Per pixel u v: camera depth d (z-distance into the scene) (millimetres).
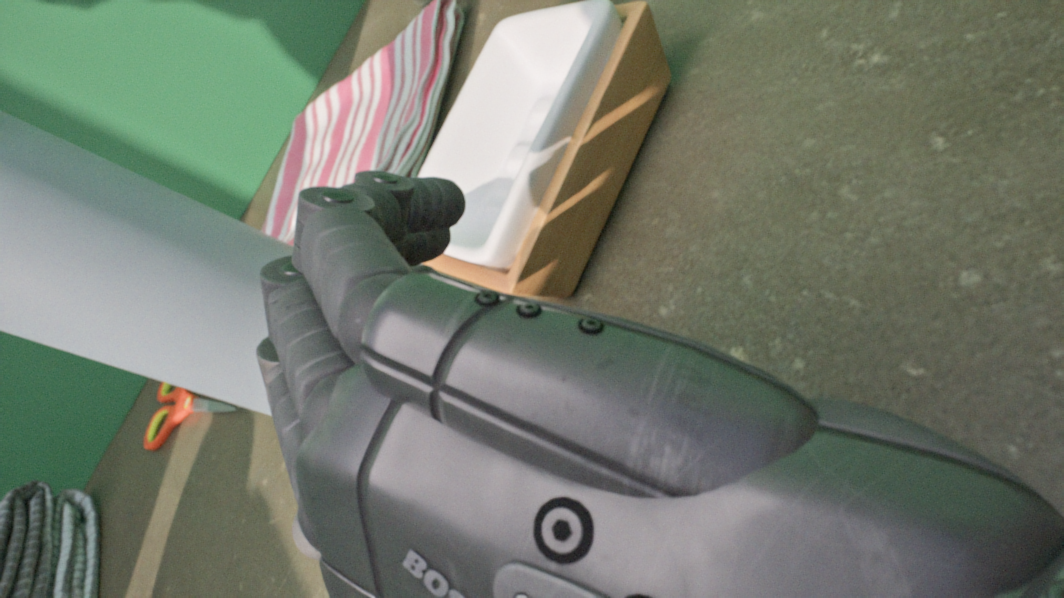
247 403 360
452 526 104
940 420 192
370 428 112
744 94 291
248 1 679
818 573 83
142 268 308
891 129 236
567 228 300
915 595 79
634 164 323
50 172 293
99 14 633
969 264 202
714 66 310
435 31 498
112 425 759
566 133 295
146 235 310
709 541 89
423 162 477
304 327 139
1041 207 194
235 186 730
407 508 107
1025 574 79
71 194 295
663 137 316
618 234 313
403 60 534
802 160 257
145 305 311
